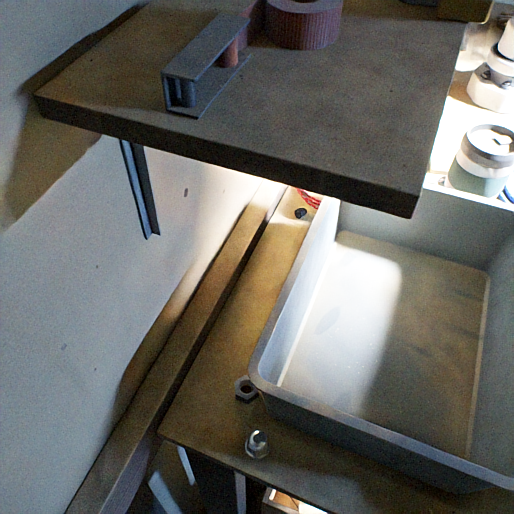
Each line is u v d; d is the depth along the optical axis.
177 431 0.594
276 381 0.625
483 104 1.036
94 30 0.326
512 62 0.965
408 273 0.746
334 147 0.255
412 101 0.283
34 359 0.377
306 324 0.687
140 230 0.478
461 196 0.676
